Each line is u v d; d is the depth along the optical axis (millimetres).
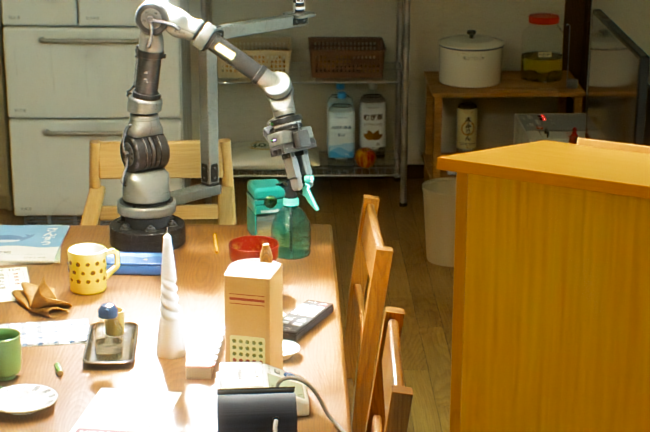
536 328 2534
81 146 5974
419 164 6774
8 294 3429
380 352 2998
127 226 3698
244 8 6555
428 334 5121
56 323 3269
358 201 6474
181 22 3568
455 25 6606
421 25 6601
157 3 3555
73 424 2822
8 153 6261
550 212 2472
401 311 2987
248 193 3803
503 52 6646
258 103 6672
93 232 3830
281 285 2985
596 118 5217
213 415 2858
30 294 3362
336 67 6481
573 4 6590
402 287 5528
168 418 2846
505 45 6638
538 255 2500
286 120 3585
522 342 2552
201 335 3151
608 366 2495
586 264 2467
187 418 2846
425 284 5558
